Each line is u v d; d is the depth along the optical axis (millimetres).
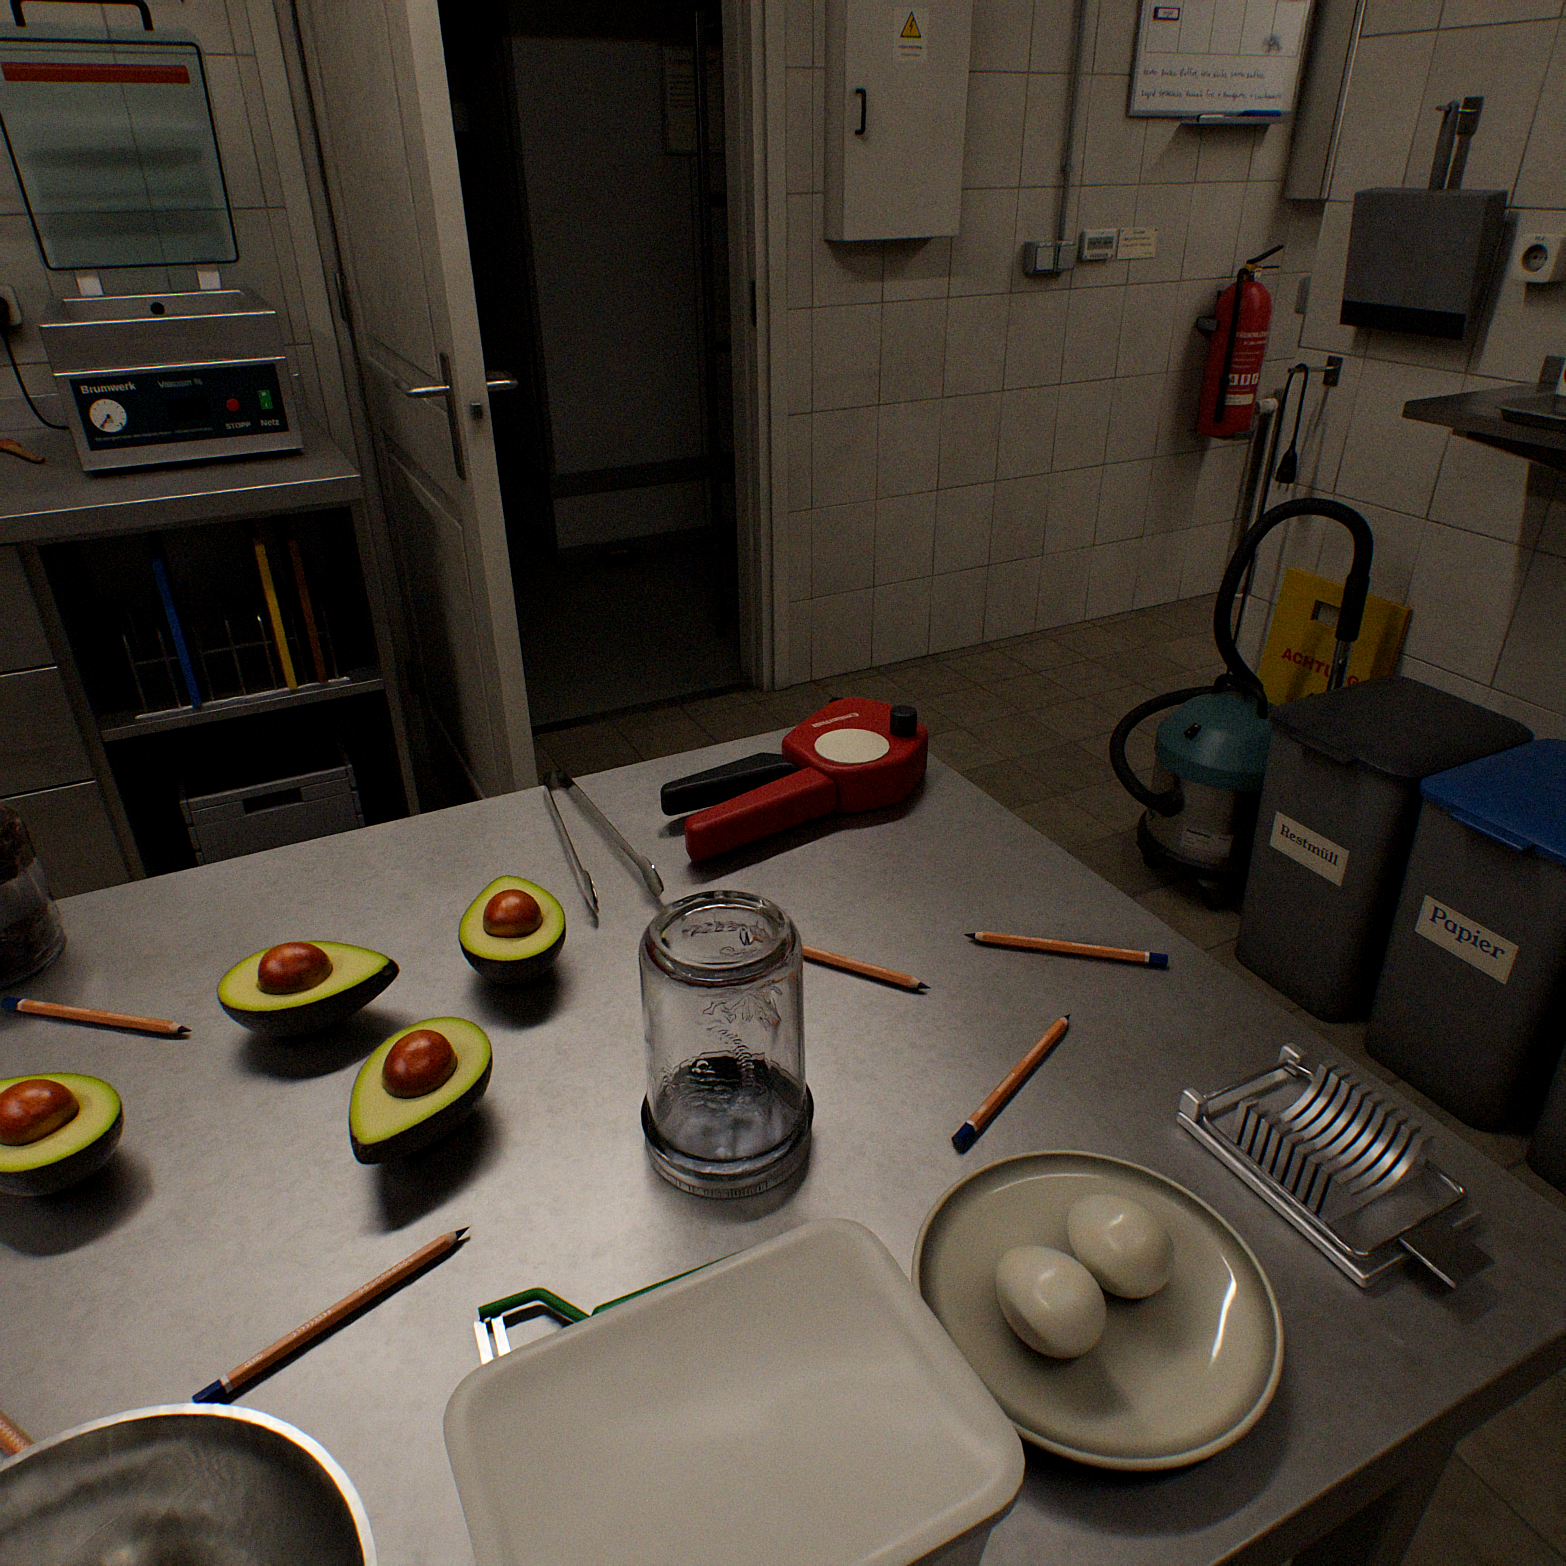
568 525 4229
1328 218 2117
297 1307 520
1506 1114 1789
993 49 2783
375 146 1791
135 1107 631
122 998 712
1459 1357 494
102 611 2395
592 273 3887
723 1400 392
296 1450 388
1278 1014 690
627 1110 626
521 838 874
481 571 1804
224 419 1900
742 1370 402
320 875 832
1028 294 3123
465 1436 380
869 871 830
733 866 838
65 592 1932
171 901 805
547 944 697
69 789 1894
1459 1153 594
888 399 3064
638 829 885
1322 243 2139
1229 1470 453
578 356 3984
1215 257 3360
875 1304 424
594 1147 603
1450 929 1746
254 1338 507
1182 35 2989
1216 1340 493
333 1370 493
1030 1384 476
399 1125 567
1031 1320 472
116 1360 498
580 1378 400
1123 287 3257
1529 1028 1687
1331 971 1979
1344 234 2097
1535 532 1917
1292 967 2056
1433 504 2064
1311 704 1950
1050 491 3453
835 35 2552
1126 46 2941
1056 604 3662
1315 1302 518
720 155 3913
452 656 2250
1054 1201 558
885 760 891
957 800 920
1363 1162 574
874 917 781
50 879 1942
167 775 2514
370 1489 449
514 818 901
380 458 2470
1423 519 2090
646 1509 361
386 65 1602
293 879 828
